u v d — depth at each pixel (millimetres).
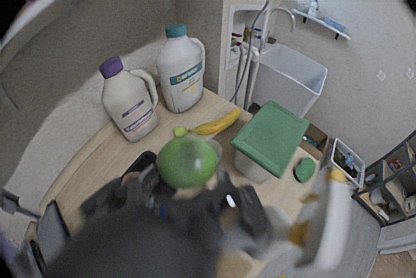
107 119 460
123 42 331
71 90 277
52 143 286
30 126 186
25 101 142
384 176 800
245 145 284
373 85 687
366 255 801
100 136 431
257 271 262
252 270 264
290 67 1125
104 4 188
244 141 290
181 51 316
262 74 843
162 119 469
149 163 388
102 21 225
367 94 784
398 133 651
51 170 309
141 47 397
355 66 731
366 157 1116
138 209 76
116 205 114
